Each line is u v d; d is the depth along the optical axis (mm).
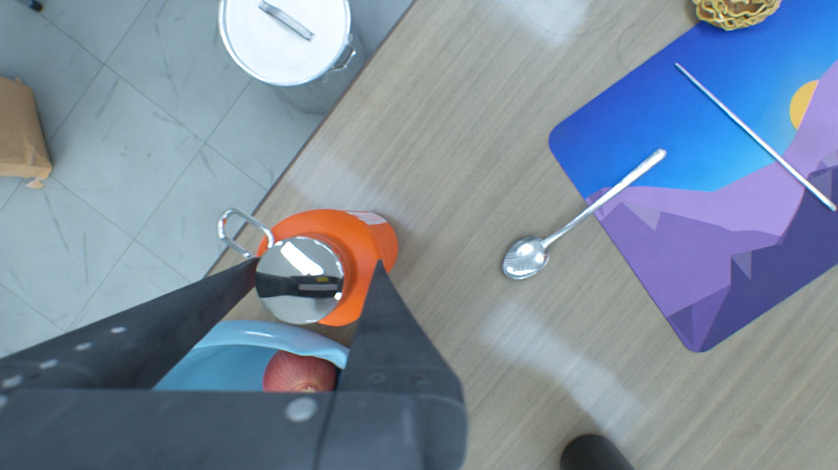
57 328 1194
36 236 1174
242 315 411
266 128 1146
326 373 342
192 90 1140
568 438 418
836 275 404
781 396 413
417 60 391
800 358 410
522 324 410
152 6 1124
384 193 401
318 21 866
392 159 398
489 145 397
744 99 390
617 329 409
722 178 396
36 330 1195
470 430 418
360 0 1118
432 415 94
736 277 403
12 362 101
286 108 1142
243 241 405
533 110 394
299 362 333
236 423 72
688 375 412
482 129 395
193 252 1174
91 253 1176
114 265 1179
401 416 77
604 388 414
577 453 395
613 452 385
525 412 416
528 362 412
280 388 323
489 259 405
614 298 407
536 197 400
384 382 97
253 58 873
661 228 400
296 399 79
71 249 1176
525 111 394
